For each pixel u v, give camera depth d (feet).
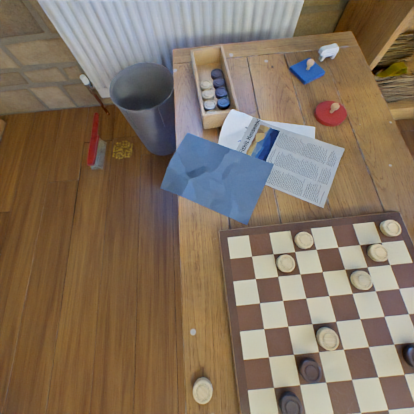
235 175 1.354
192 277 1.161
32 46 2.497
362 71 1.609
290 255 1.139
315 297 1.064
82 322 2.364
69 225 2.753
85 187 2.939
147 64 2.370
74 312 2.402
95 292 2.465
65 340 2.311
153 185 2.895
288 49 1.724
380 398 0.920
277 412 0.919
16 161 3.128
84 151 3.144
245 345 1.008
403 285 1.065
